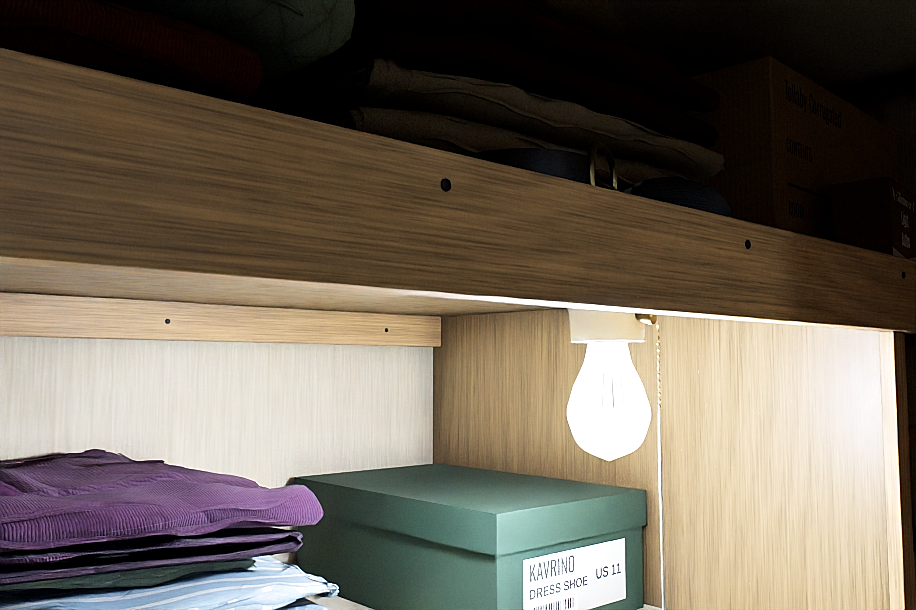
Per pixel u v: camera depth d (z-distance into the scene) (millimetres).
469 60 650
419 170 359
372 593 866
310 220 321
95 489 590
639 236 463
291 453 1008
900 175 1281
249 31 485
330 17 493
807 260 596
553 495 842
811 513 757
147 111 280
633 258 458
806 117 994
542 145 693
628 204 458
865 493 723
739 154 953
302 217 318
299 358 1023
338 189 330
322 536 940
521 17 671
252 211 304
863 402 728
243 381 971
